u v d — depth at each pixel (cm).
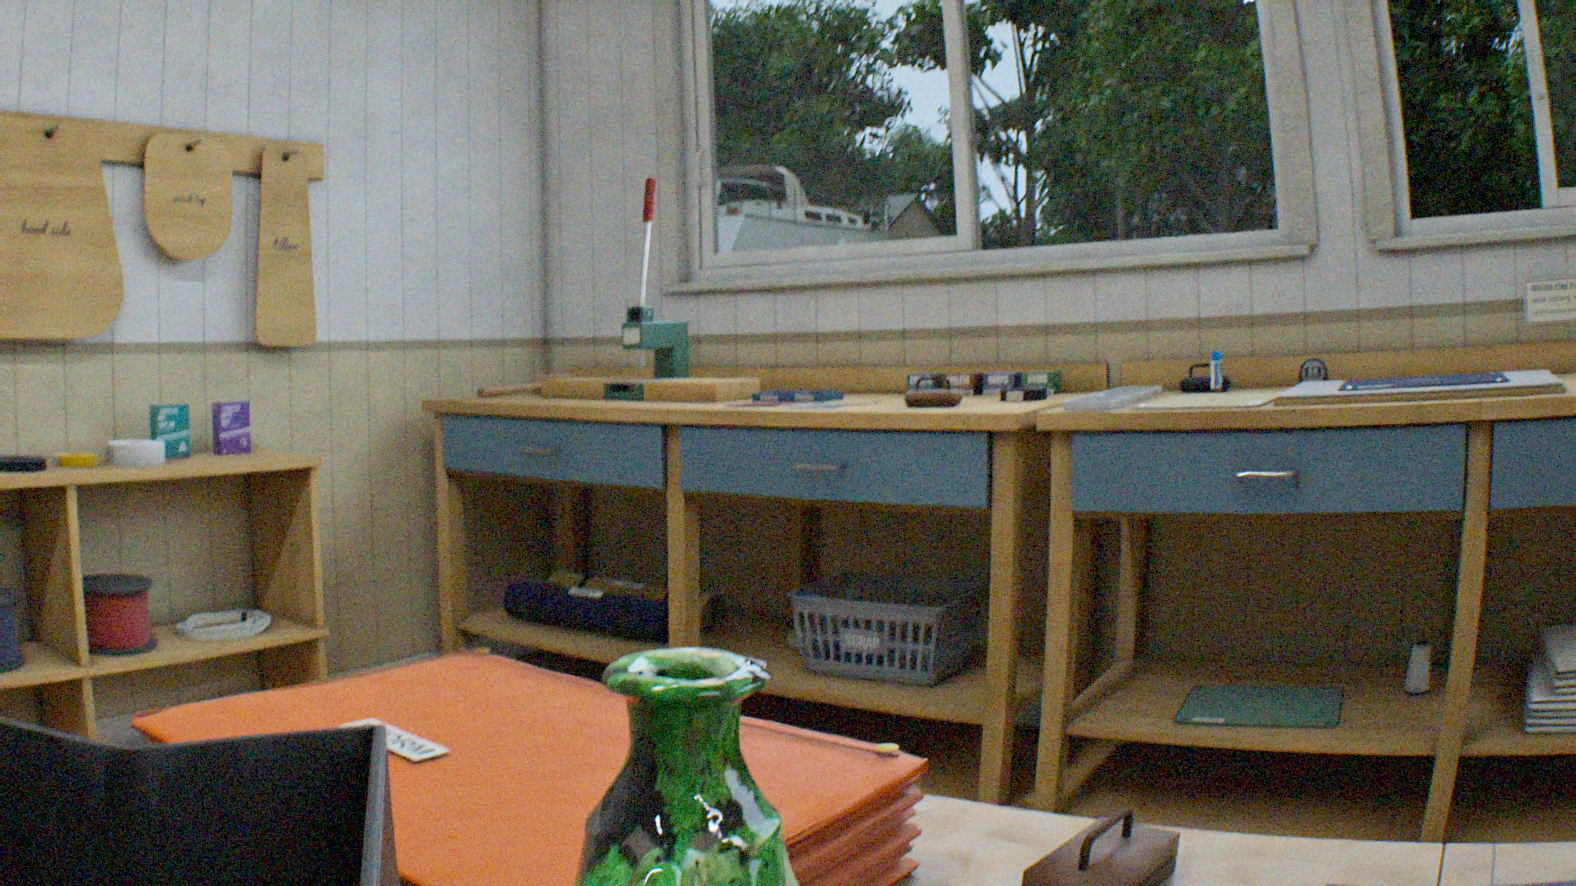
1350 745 173.8
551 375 359.7
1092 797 222.1
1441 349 211.6
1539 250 196.9
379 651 335.7
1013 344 288.0
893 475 243.3
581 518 378.1
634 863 39.9
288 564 295.1
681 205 363.6
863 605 261.1
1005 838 87.0
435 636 351.8
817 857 73.8
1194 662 243.2
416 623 346.9
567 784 82.0
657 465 285.7
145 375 288.7
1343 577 224.7
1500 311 203.2
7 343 261.3
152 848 35.8
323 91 336.0
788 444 261.3
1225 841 77.8
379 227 348.2
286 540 295.9
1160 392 242.3
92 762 36.3
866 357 316.7
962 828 90.4
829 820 74.3
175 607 288.3
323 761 39.4
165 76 298.1
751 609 336.8
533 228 395.3
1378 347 223.8
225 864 37.0
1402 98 3902.9
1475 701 176.0
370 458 339.7
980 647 281.6
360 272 342.0
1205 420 197.6
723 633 316.2
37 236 263.8
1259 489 190.2
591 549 379.0
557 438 307.8
